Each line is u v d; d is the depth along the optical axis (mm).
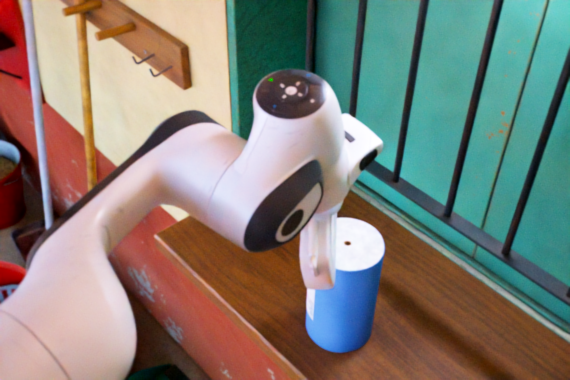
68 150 2141
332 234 828
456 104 1107
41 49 1904
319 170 667
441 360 1093
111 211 621
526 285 1172
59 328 491
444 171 1198
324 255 780
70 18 1644
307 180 653
